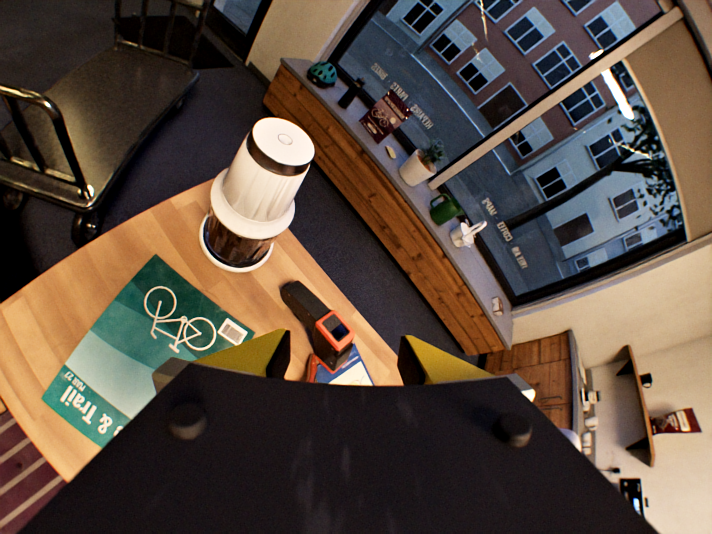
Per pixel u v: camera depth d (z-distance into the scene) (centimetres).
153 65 88.3
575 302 131.0
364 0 108.7
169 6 149.0
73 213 69.6
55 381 16.3
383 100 130.4
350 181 156.8
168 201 36.1
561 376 120.0
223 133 135.8
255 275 41.3
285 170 23.5
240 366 6.7
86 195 56.0
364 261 163.4
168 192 102.8
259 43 157.4
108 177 63.1
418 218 144.1
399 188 139.1
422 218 141.2
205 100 136.4
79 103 59.1
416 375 7.4
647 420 65.2
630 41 47.5
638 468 57.5
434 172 139.7
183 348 29.4
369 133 142.9
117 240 28.7
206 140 126.5
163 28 134.1
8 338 13.7
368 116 138.8
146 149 101.3
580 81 75.2
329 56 152.8
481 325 157.6
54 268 20.9
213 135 130.8
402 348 9.6
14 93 20.5
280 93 145.7
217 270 37.5
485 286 158.3
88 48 86.5
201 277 35.4
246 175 24.1
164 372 5.2
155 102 83.7
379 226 163.8
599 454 84.6
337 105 137.7
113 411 19.9
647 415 67.1
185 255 35.0
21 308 16.1
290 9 128.2
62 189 50.5
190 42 147.2
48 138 48.5
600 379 125.8
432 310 182.0
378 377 47.3
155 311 28.9
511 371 159.3
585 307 127.1
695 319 68.9
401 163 152.4
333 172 160.2
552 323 149.6
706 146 43.0
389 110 131.3
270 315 40.0
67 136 36.4
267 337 8.9
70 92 56.5
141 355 25.4
